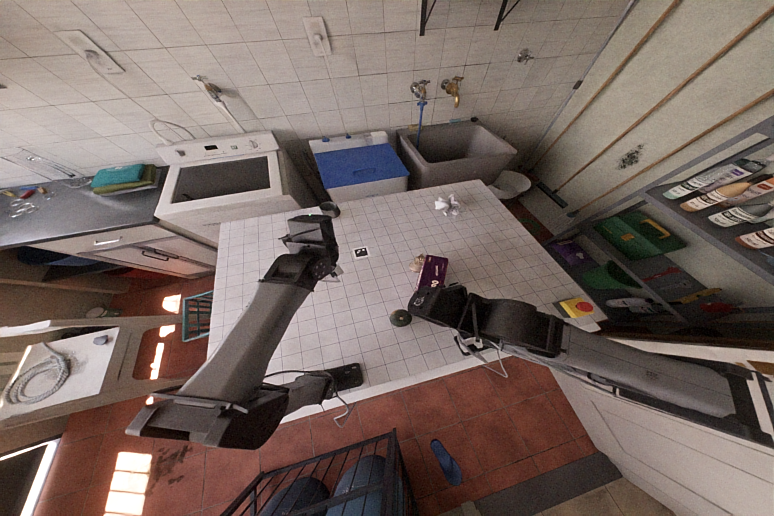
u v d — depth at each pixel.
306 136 1.181
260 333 0.219
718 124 0.852
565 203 1.609
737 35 0.755
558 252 1.611
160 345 1.382
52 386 0.859
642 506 0.991
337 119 1.133
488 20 0.890
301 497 0.899
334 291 0.682
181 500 1.005
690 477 0.717
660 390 0.190
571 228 1.378
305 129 1.142
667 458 0.772
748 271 0.954
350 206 0.893
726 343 0.868
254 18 0.726
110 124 0.908
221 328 0.619
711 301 1.052
